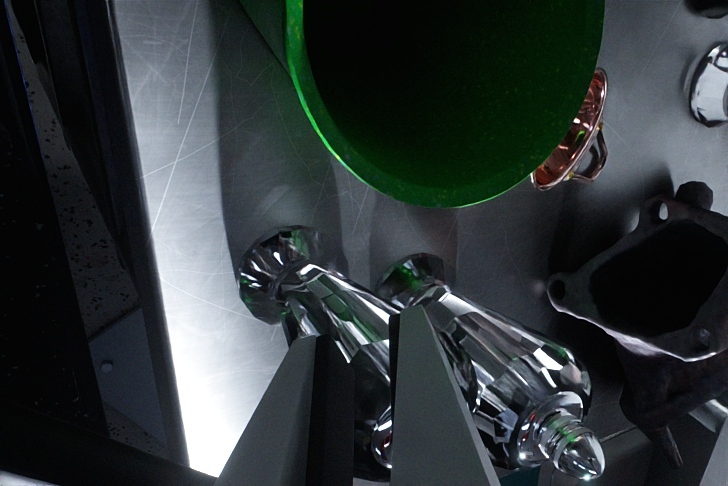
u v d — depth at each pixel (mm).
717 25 343
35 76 874
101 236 1018
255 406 291
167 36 202
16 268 209
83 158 607
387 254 292
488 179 179
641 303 420
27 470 118
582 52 176
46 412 238
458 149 188
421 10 214
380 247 288
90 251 1020
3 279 209
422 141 190
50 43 641
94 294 1055
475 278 331
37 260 212
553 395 235
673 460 397
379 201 276
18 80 189
